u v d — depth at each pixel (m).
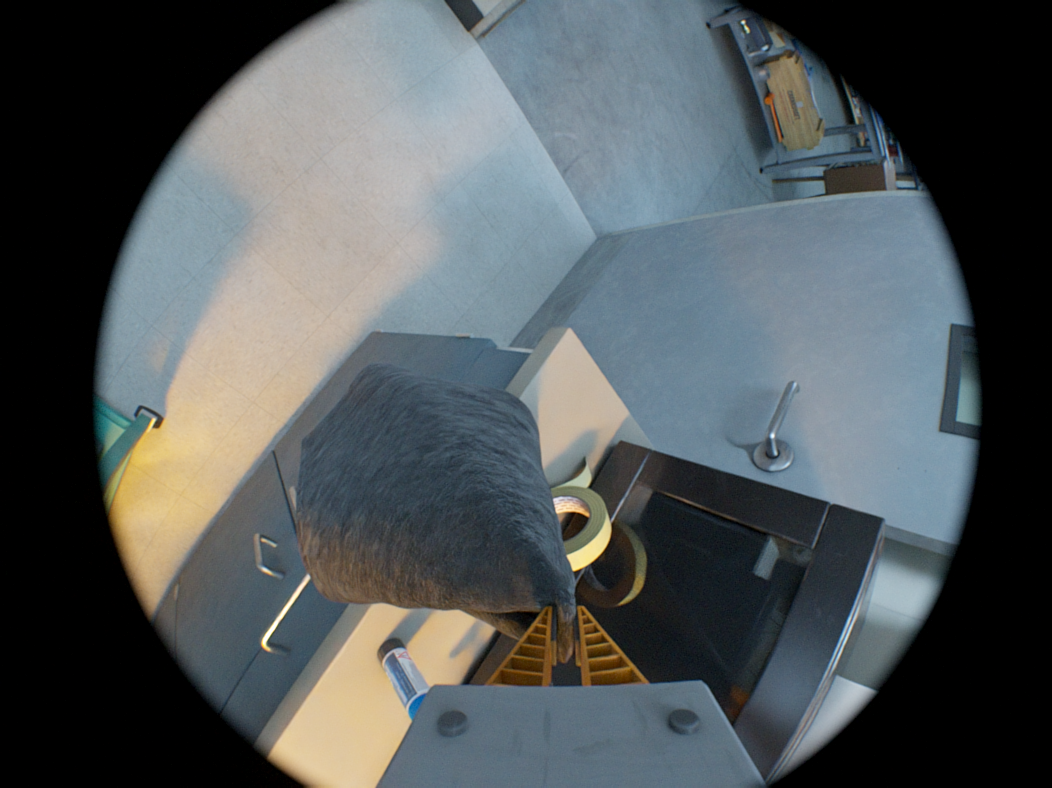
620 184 1.694
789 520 0.310
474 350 0.576
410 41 1.032
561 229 1.522
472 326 1.345
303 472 0.376
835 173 2.360
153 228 0.747
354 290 1.085
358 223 1.058
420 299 1.214
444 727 0.067
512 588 0.185
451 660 0.382
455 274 1.274
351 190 1.029
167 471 0.853
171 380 0.836
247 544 0.647
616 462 0.455
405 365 0.711
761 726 0.232
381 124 1.040
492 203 1.314
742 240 1.062
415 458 0.274
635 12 1.584
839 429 0.592
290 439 0.876
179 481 0.874
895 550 0.567
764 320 0.831
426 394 0.345
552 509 0.239
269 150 0.880
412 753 0.062
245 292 0.913
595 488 0.449
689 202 2.053
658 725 0.068
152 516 0.836
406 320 1.197
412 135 1.102
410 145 1.105
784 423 0.657
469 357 0.571
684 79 1.880
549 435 0.418
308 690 0.296
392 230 1.122
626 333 1.085
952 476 0.443
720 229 1.161
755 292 0.902
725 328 0.884
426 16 1.039
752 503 0.337
